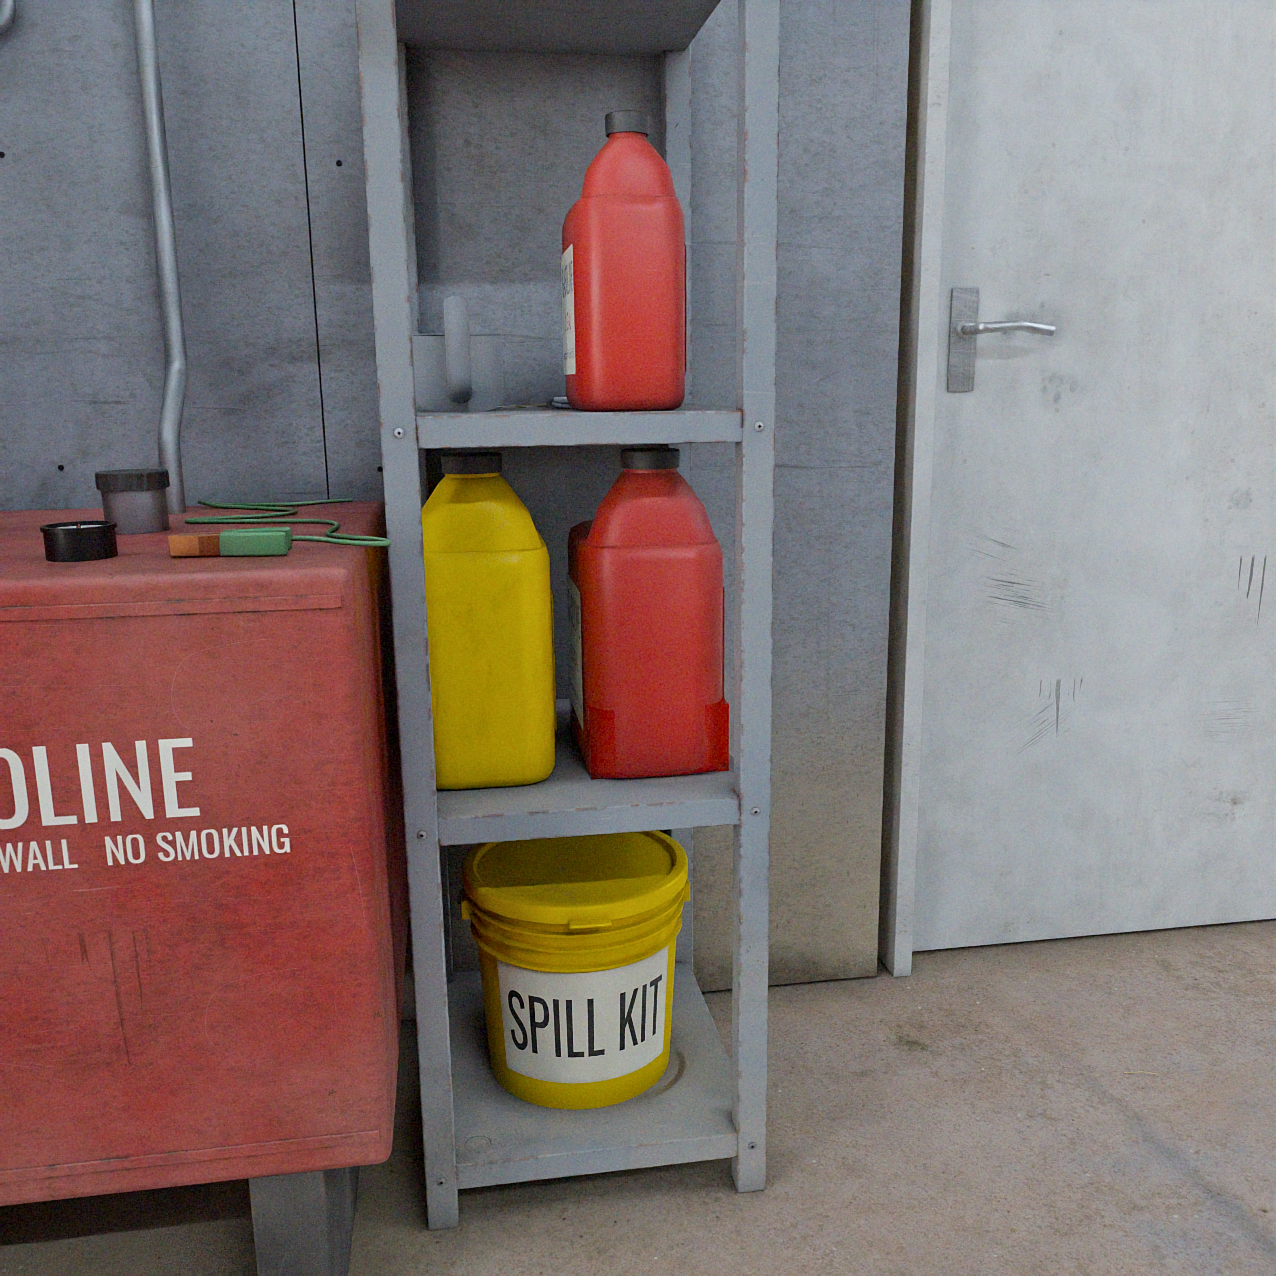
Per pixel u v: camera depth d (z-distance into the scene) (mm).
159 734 993
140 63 1392
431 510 1264
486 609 1275
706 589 1314
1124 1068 1639
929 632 1844
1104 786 1954
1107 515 1850
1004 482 1811
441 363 1293
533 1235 1332
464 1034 1599
